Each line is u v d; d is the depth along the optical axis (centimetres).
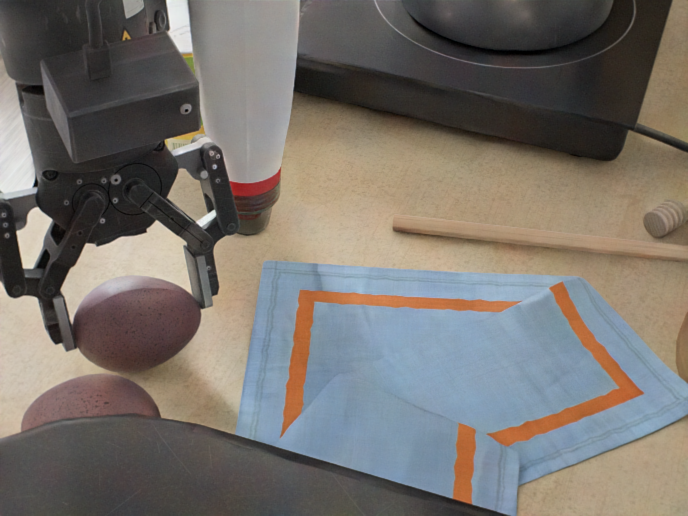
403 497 30.8
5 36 65.8
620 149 91.6
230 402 76.2
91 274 84.1
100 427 32.2
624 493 72.0
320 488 31.0
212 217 76.4
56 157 68.3
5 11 64.7
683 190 92.5
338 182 92.0
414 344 80.0
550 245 86.1
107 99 59.4
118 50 61.9
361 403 74.0
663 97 101.2
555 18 93.1
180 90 60.4
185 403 76.0
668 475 73.0
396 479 71.3
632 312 82.9
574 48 95.6
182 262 85.2
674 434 75.3
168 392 76.6
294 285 83.7
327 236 87.6
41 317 81.0
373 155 94.5
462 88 91.3
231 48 71.7
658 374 78.7
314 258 85.9
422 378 77.3
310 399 76.4
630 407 76.7
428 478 71.2
